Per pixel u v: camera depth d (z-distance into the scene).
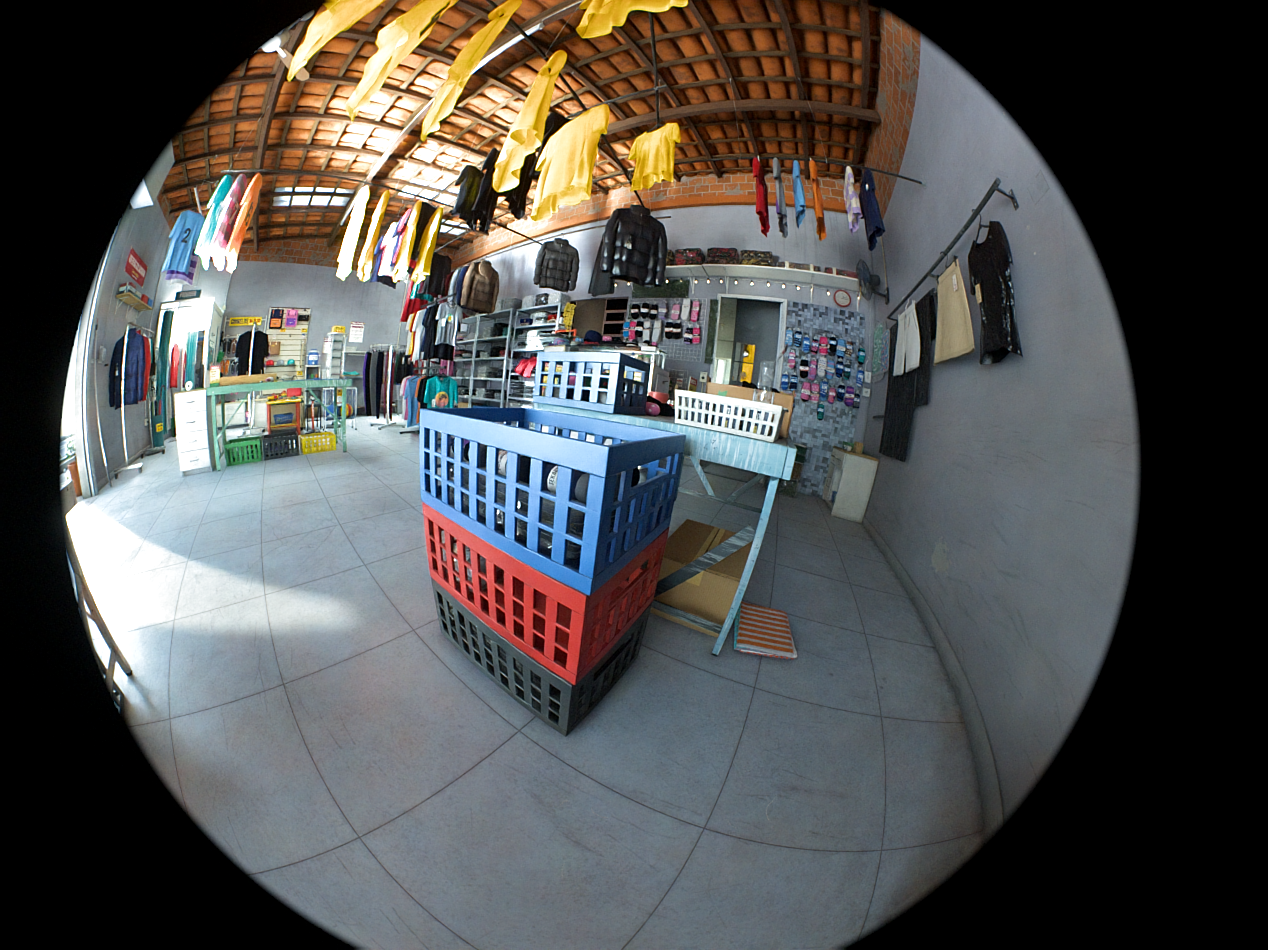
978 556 0.537
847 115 0.777
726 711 0.589
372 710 0.432
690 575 0.829
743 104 1.216
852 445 2.571
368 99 0.258
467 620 0.631
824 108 0.846
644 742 0.510
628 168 2.939
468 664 0.669
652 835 0.280
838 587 1.161
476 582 0.571
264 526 0.922
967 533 0.650
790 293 2.719
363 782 0.254
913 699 0.436
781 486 2.829
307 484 1.516
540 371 0.912
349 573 0.878
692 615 0.842
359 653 0.575
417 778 0.319
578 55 0.919
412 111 1.261
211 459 1.186
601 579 0.435
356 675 0.504
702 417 0.730
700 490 2.658
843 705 0.525
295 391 3.624
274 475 1.503
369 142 1.435
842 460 2.224
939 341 0.880
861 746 0.370
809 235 2.403
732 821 0.287
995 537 0.456
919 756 0.240
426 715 0.479
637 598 0.627
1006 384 0.428
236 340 2.409
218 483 1.080
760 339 4.045
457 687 0.586
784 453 0.585
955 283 0.607
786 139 1.604
